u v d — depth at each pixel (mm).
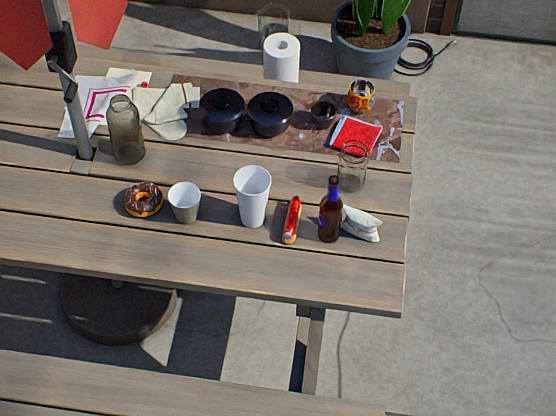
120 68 2622
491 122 3532
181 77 2601
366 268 2212
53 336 2930
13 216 2293
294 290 2170
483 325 2978
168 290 2961
